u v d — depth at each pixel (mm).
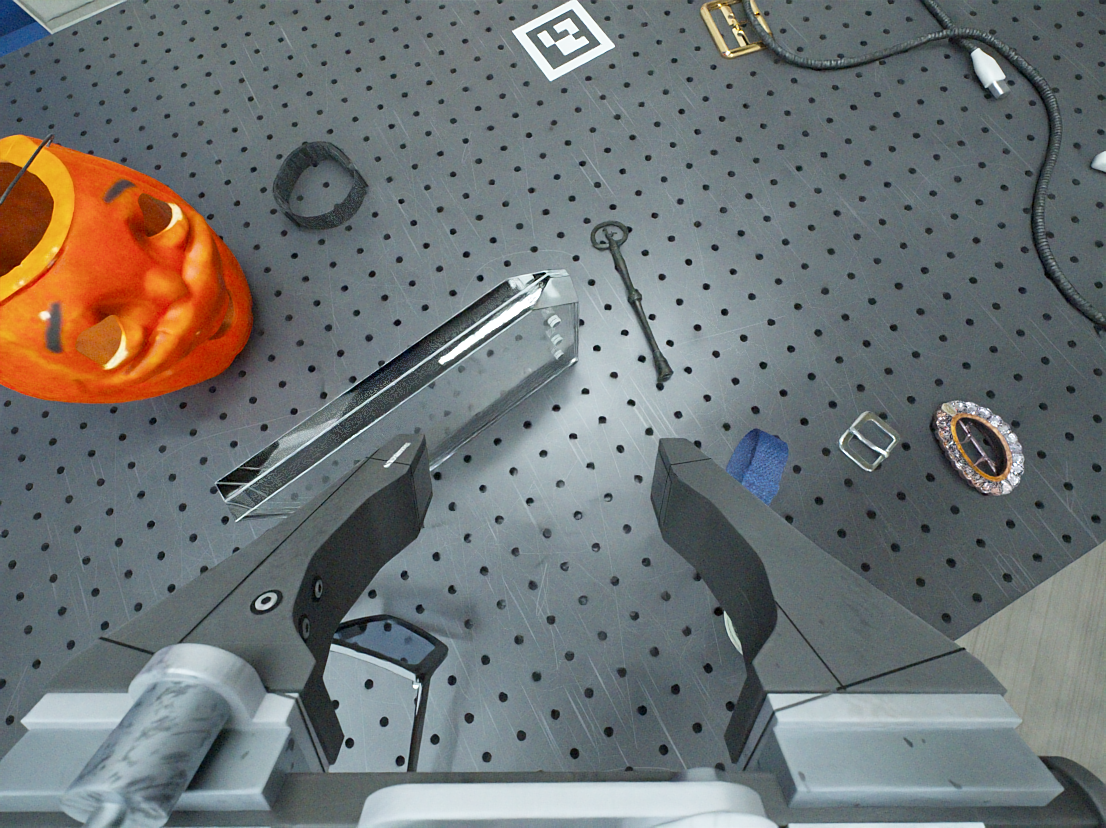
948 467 303
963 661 77
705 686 279
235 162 388
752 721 77
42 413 343
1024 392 312
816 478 305
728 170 364
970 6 390
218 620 81
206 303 280
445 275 353
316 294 355
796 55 378
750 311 335
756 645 95
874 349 324
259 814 63
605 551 300
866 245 343
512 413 325
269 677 72
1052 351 318
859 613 85
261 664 74
